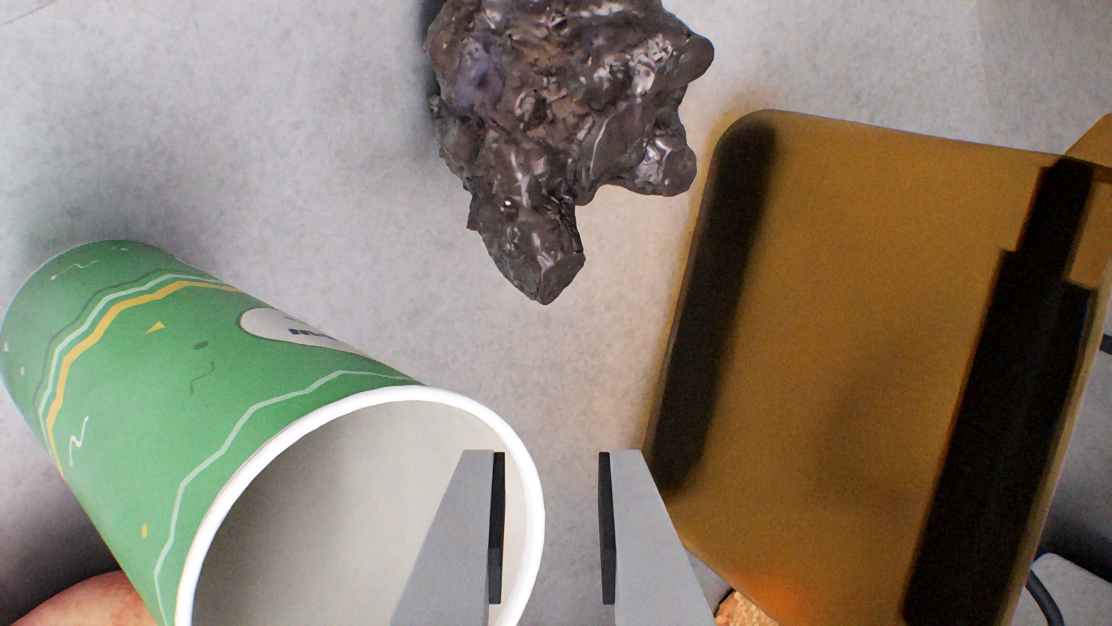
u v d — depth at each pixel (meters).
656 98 0.489
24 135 0.453
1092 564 0.788
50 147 0.459
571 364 0.594
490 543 0.270
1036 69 0.643
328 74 0.499
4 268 0.463
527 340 0.578
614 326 0.599
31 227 0.463
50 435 0.426
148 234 0.484
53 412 0.422
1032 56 0.641
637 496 0.282
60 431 0.417
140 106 0.469
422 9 0.510
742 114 0.600
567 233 0.488
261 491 0.462
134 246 0.471
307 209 0.511
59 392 0.420
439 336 0.556
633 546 0.267
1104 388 0.711
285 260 0.512
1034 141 0.665
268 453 0.337
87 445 0.398
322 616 0.419
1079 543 0.787
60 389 0.420
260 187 0.499
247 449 0.345
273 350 0.380
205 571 0.434
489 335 0.568
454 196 0.540
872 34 0.624
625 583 0.257
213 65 0.478
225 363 0.379
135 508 0.368
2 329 0.465
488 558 0.270
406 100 0.518
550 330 0.583
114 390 0.396
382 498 0.433
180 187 0.484
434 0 0.512
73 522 0.501
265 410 0.354
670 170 0.494
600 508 0.286
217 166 0.489
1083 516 0.773
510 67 0.482
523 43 0.480
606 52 0.469
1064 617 0.745
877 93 0.636
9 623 0.501
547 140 0.476
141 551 0.364
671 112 0.497
